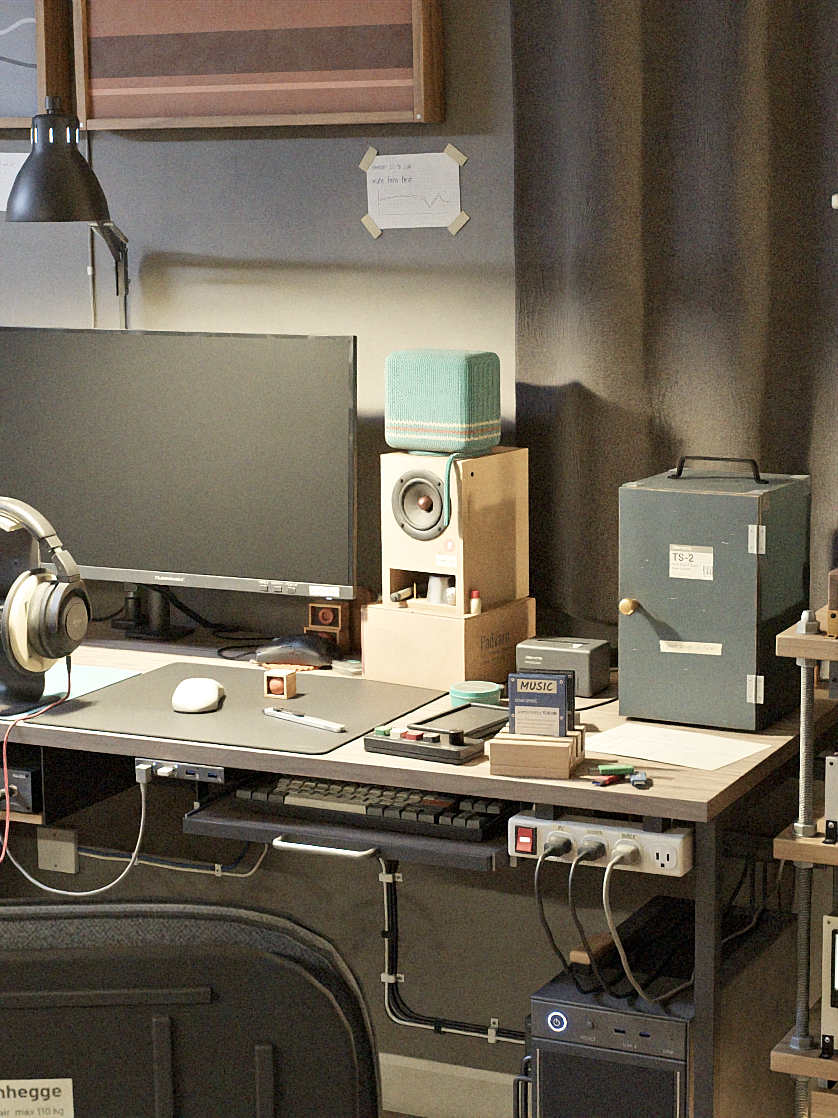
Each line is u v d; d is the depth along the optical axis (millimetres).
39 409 3545
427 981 3721
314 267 3611
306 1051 1447
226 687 3351
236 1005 1437
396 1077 3759
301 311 3633
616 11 3264
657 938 3162
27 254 3830
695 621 3074
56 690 3347
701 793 2794
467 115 3466
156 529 3482
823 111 3223
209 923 1451
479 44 3440
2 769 3202
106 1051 1442
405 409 3312
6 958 1424
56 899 1464
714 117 3244
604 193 3305
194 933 1448
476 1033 3684
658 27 3275
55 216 3019
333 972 1462
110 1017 1436
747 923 3222
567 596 3458
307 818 3067
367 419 3613
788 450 3308
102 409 3498
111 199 3747
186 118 3587
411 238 3534
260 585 3414
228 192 3655
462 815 2981
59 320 3824
